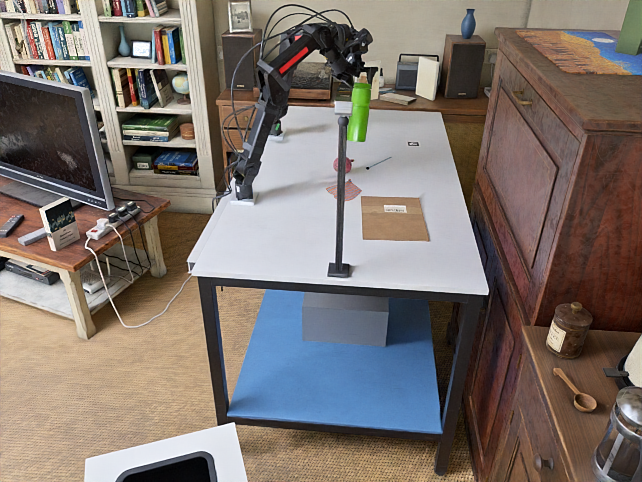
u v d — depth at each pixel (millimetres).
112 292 2649
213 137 3412
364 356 2138
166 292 2852
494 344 1732
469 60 3022
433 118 2714
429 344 2202
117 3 2980
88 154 2451
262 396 1957
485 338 1854
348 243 1697
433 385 2014
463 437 2098
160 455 1345
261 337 2223
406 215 1848
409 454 2030
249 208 1884
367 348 2177
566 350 1207
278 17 3251
